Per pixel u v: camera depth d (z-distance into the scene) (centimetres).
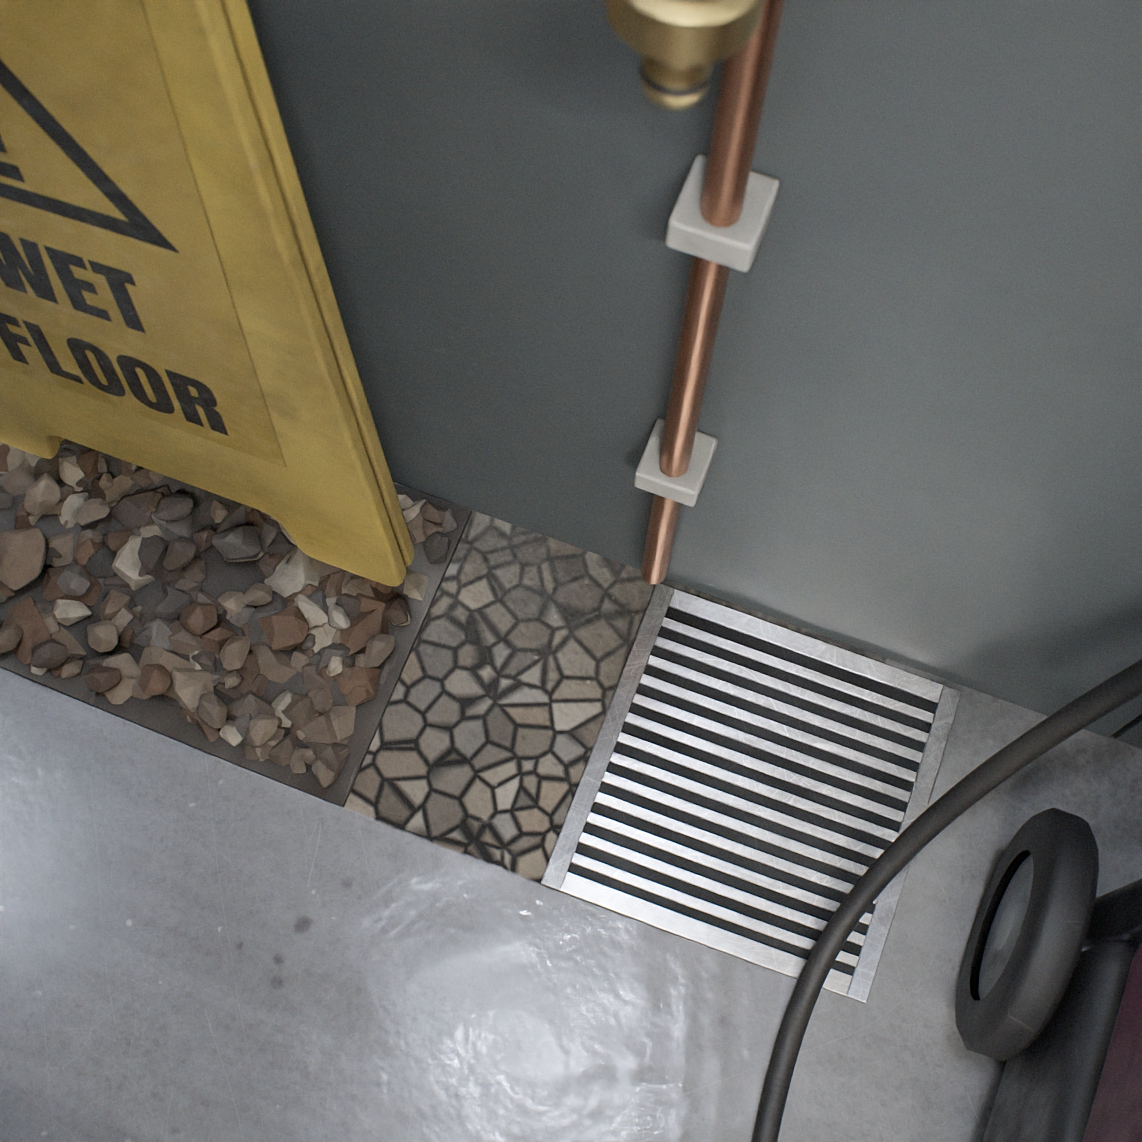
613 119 51.2
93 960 81.0
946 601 78.0
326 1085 79.0
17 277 63.6
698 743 86.1
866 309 56.3
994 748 86.8
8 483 90.1
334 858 83.5
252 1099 78.6
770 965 81.6
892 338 57.4
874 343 58.2
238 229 53.1
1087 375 54.6
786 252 54.8
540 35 48.3
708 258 51.0
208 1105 78.4
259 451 71.7
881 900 83.0
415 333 72.2
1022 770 86.3
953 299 53.5
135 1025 79.8
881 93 45.0
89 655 86.9
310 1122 78.2
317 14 51.3
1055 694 84.1
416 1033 80.2
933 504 68.7
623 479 79.1
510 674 87.7
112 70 46.4
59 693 86.5
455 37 50.0
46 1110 77.9
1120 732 86.6
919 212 49.7
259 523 89.4
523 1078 79.5
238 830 83.9
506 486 85.9
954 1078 79.9
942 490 67.2
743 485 74.4
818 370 61.7
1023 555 69.9
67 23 44.8
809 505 73.7
